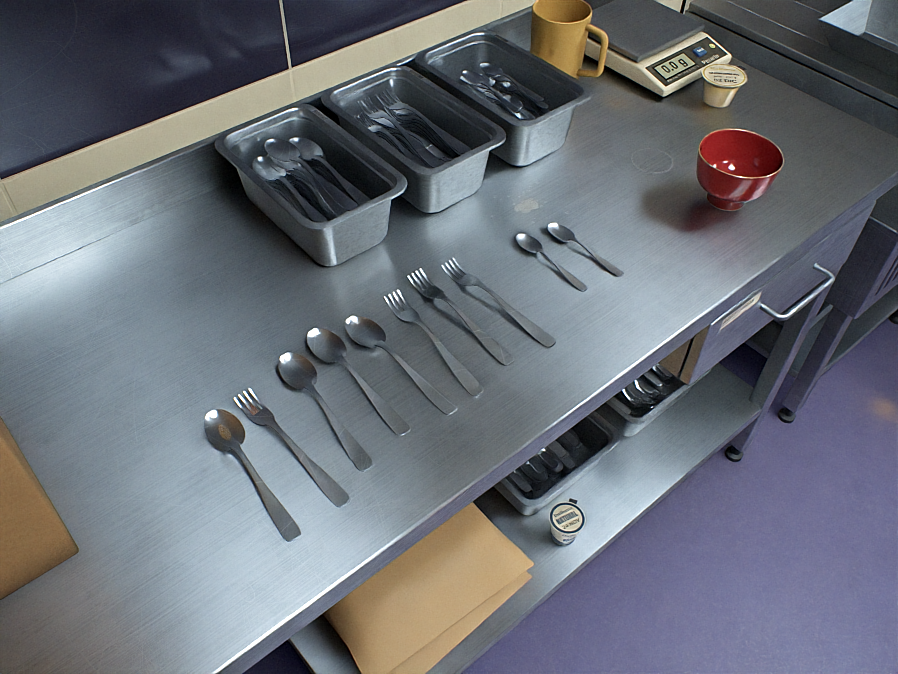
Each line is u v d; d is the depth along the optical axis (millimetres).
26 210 1117
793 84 1577
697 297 1088
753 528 1865
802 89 1568
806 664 1660
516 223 1184
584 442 1733
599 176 1262
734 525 1870
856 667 1658
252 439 924
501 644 1678
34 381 975
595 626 1706
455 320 1053
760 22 1613
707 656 1668
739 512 1893
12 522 742
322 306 1066
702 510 1895
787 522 1877
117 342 1019
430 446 922
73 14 1007
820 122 1372
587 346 1027
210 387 973
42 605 791
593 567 1795
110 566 819
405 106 1229
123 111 1125
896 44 1565
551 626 1705
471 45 1357
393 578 1325
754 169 1216
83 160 1129
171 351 1010
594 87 1434
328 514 862
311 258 1127
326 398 965
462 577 1350
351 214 1036
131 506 865
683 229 1181
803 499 1919
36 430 928
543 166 1277
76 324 1038
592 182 1252
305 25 1238
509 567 1387
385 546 839
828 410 2096
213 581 810
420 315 1058
